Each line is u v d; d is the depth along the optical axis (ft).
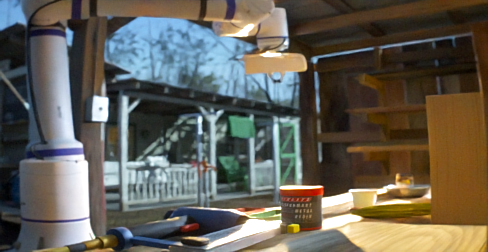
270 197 27.653
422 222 2.563
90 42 5.363
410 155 9.533
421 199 3.940
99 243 1.793
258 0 3.929
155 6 3.697
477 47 0.944
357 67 10.339
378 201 3.947
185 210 2.401
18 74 12.551
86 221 3.151
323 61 10.894
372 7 8.223
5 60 13.045
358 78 9.213
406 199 4.011
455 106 2.478
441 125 2.512
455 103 2.479
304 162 10.551
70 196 3.027
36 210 2.920
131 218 17.999
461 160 2.430
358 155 10.192
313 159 10.438
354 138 10.153
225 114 37.708
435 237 1.735
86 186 3.214
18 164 13.886
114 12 3.638
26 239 2.896
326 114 10.727
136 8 3.657
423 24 9.268
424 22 9.122
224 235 1.872
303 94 10.737
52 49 3.732
